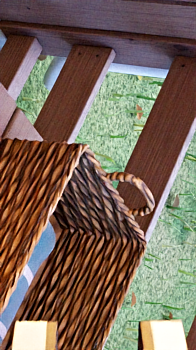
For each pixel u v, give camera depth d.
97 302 1.382
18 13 1.839
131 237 1.408
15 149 1.261
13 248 1.162
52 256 1.451
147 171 1.610
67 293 1.406
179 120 1.642
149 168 1.611
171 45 1.702
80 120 1.734
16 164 1.245
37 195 1.192
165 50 1.725
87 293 1.394
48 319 1.392
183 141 1.615
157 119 1.661
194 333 1.420
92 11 1.727
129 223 1.367
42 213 1.174
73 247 1.446
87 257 1.427
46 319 1.394
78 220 1.427
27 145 1.256
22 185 1.214
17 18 1.857
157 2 1.624
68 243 1.450
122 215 1.366
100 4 1.696
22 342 0.145
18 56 1.859
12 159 1.249
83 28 1.796
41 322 0.151
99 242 1.435
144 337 0.147
